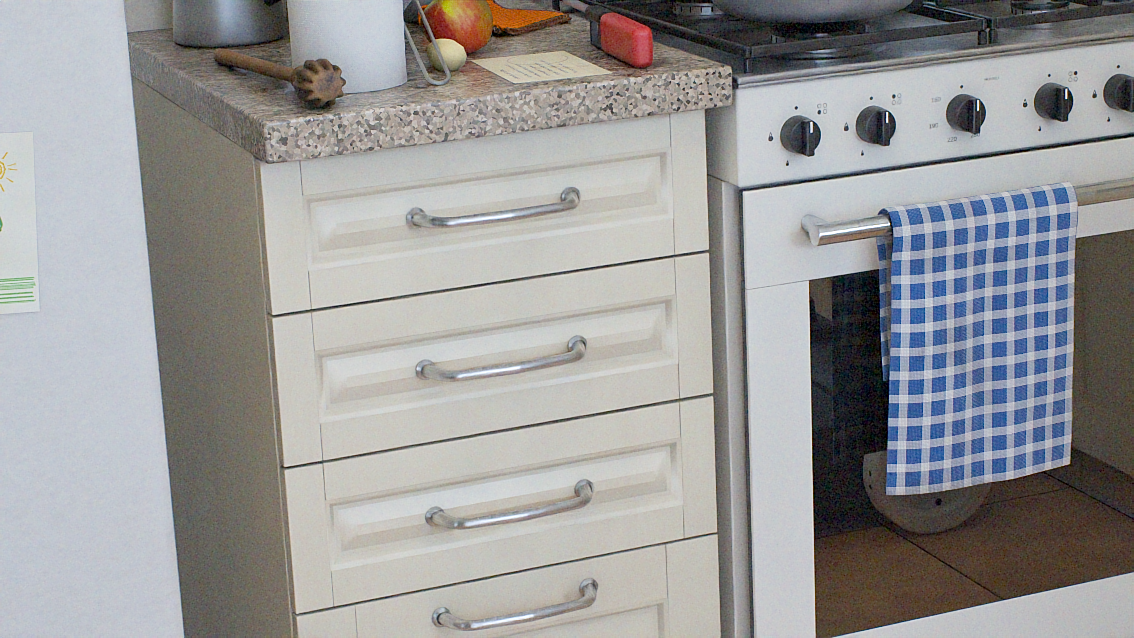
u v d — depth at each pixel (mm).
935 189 2496
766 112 2406
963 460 2502
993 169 2517
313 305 2305
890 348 2447
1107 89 2546
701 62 2399
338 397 2342
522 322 2396
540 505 2452
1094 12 2548
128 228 2097
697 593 2545
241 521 2529
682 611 2543
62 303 2090
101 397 2123
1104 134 2567
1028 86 2517
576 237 2394
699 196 2436
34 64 2033
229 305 2439
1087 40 2527
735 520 2549
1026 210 2464
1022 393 2510
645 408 2469
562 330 2418
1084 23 2629
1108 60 2547
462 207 2341
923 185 2489
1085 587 2692
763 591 2530
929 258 2429
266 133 2208
